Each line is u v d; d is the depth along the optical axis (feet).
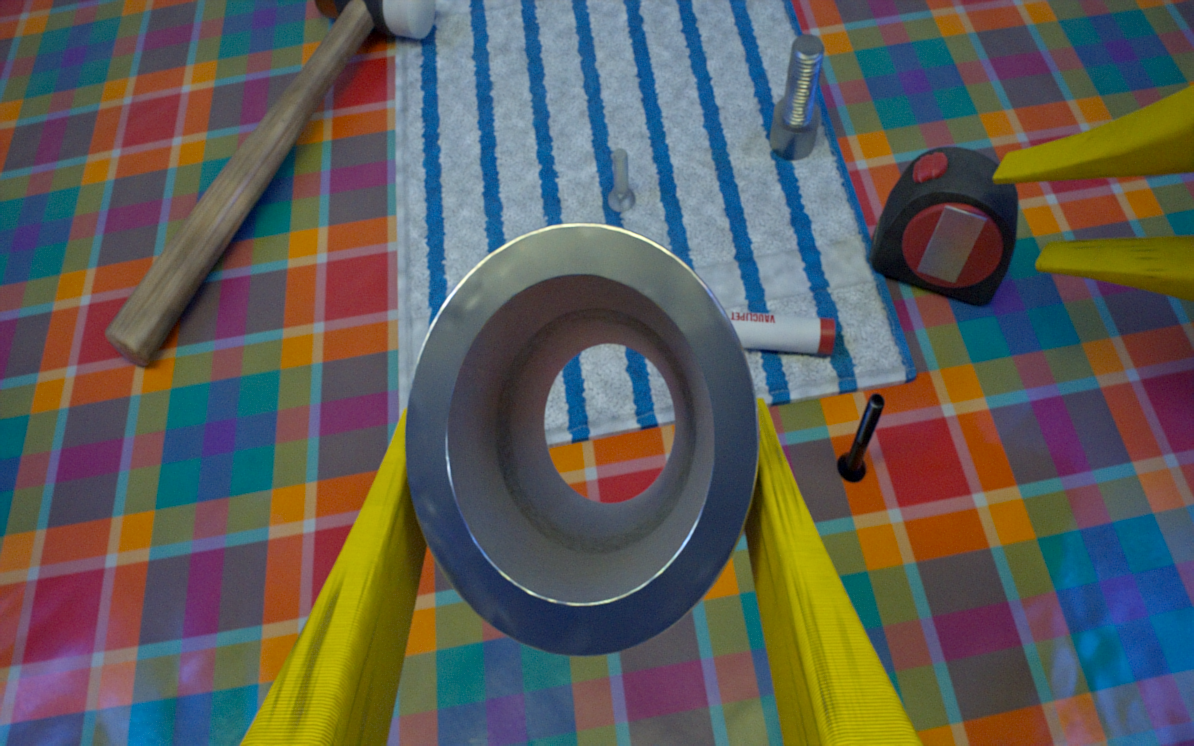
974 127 1.806
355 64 2.018
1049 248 1.397
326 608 0.325
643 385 1.547
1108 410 1.481
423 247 1.729
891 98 1.860
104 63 2.085
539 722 1.298
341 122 1.930
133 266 1.771
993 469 1.444
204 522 1.489
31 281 1.772
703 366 0.372
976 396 1.510
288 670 0.303
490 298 0.379
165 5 2.174
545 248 0.378
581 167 1.805
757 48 1.939
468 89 1.936
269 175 1.790
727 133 1.824
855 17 1.988
